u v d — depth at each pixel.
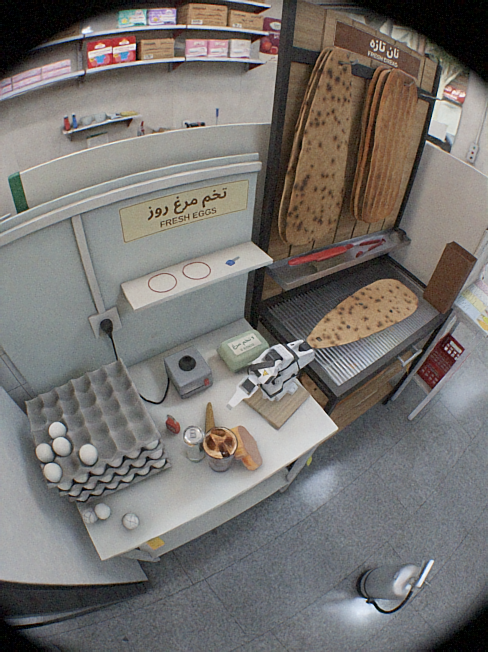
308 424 0.943
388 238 1.323
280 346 0.821
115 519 0.719
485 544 1.243
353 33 0.515
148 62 1.807
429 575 1.185
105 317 0.833
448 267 1.104
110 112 2.256
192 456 0.815
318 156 0.753
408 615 1.043
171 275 0.829
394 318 1.173
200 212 0.784
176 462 0.844
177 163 0.686
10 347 0.702
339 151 0.777
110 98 2.142
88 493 0.677
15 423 0.720
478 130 1.587
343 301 1.205
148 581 1.154
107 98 2.126
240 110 2.942
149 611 1.087
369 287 1.282
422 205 1.214
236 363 1.002
